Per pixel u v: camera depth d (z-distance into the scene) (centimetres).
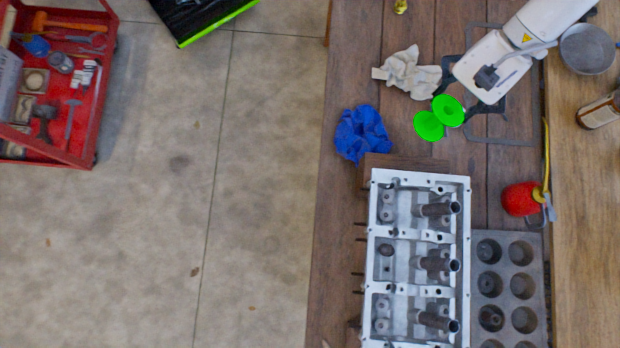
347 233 110.1
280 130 204.8
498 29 122.3
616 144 113.6
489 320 102.1
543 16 66.8
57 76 196.4
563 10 65.2
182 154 201.9
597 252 107.8
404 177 86.2
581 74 117.6
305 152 202.7
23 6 197.2
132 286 189.5
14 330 185.2
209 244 193.6
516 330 103.0
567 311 104.9
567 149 113.2
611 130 114.4
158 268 191.2
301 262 192.4
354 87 118.2
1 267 190.5
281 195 198.5
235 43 213.7
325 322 105.6
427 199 90.9
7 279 189.5
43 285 189.2
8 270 190.3
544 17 66.7
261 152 202.5
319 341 104.7
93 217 195.4
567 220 109.4
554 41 69.4
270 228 195.3
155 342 184.9
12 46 194.6
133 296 188.6
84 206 196.4
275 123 205.5
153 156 201.5
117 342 184.7
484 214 111.5
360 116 113.9
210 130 204.4
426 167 99.5
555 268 106.9
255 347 184.9
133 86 208.5
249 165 201.2
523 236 107.2
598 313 104.9
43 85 194.4
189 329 186.1
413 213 90.7
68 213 195.7
